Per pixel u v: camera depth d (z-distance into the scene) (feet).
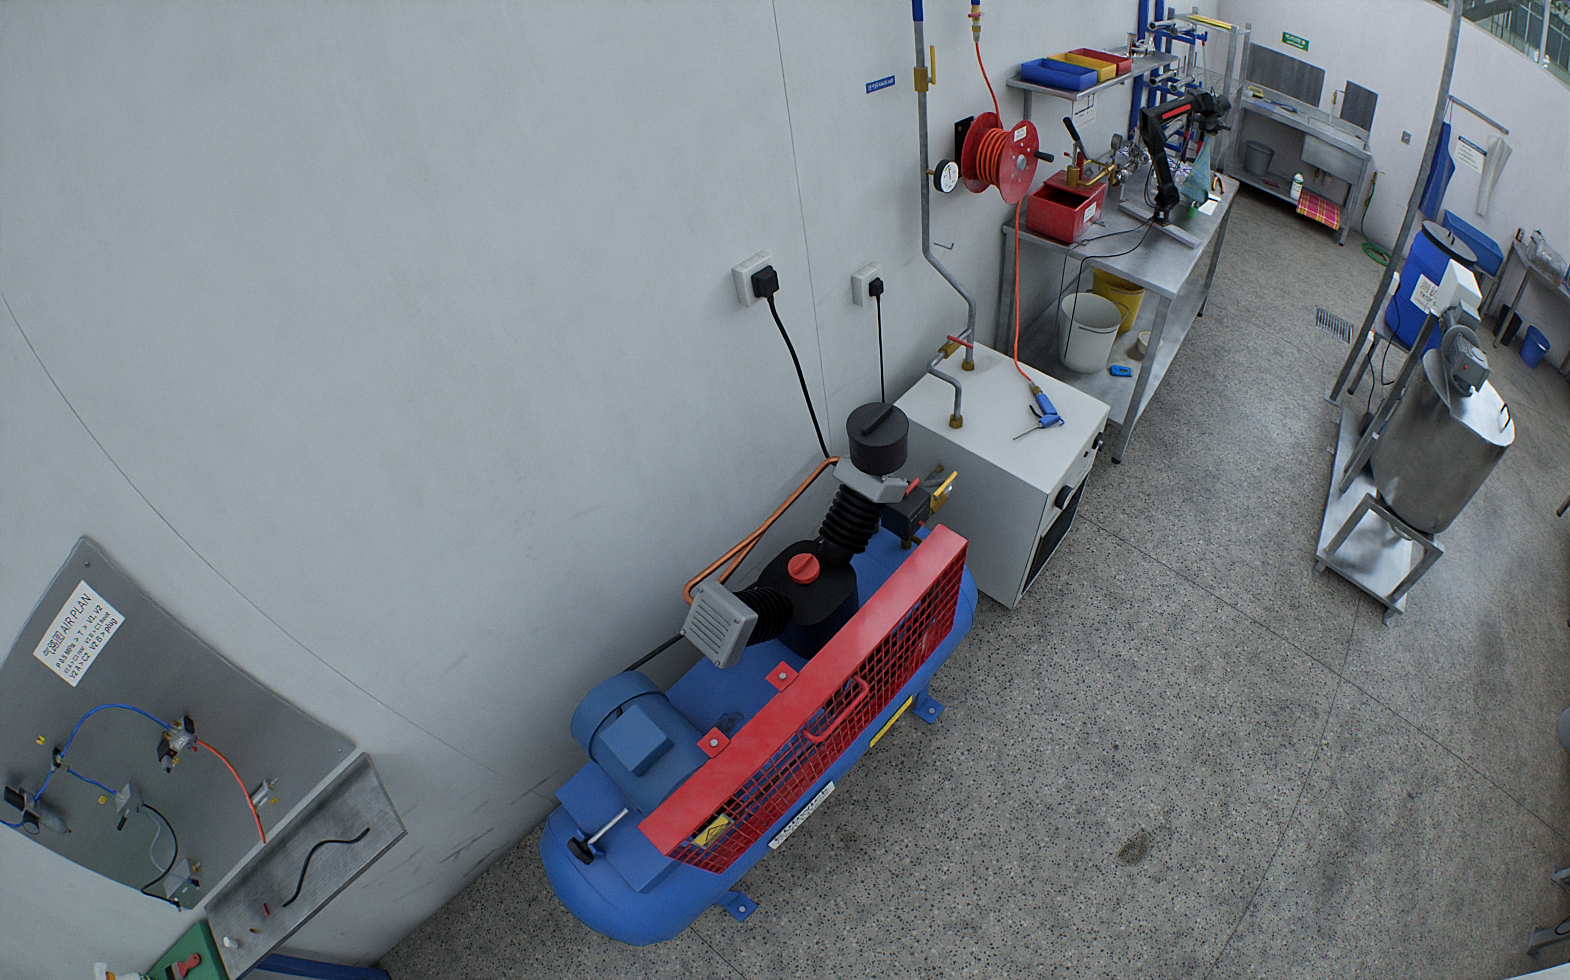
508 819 4.786
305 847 2.675
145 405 1.520
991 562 5.954
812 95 3.633
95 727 1.420
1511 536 5.182
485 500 3.318
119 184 1.050
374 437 2.596
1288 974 3.044
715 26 2.846
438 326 2.628
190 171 1.311
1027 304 8.131
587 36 2.383
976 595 4.903
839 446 6.071
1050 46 5.444
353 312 2.239
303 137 1.659
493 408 3.100
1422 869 3.082
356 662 2.970
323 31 1.460
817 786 3.984
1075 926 4.063
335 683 2.882
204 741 2.097
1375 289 9.678
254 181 1.578
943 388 5.694
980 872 4.588
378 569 2.899
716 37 2.895
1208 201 6.764
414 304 2.473
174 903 1.736
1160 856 4.310
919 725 5.636
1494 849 2.668
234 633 2.225
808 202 4.143
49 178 0.727
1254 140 12.447
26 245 0.739
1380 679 4.737
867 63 3.808
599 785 3.643
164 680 1.829
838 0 3.305
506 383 3.094
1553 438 6.027
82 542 1.317
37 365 0.963
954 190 5.433
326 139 1.747
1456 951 2.137
